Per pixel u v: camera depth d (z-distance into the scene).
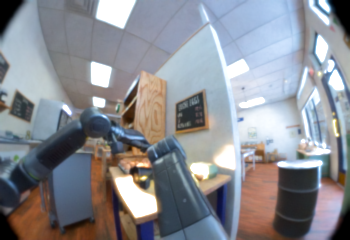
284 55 1.682
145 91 1.126
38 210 0.530
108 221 0.905
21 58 0.645
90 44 1.638
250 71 2.523
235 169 0.566
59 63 1.850
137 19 1.341
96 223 0.808
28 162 0.106
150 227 0.239
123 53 2.056
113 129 0.264
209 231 0.061
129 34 1.612
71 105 4.336
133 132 0.348
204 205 0.086
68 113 2.520
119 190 0.362
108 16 1.172
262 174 2.549
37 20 0.580
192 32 1.632
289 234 0.413
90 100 4.309
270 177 2.159
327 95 0.955
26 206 0.437
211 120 0.759
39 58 1.155
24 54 0.680
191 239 0.061
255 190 1.660
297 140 3.271
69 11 0.824
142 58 2.260
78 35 1.343
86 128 0.199
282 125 3.928
